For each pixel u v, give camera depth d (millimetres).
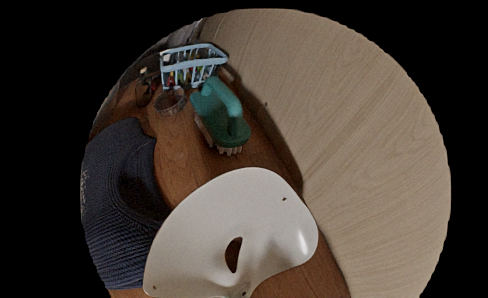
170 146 233
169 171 216
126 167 179
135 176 186
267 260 196
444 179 69
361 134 152
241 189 147
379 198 153
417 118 84
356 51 102
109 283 89
